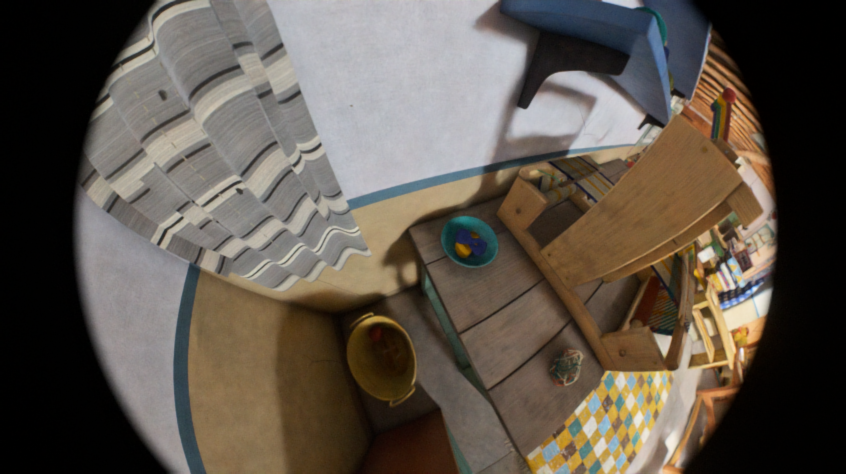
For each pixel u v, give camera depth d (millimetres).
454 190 473
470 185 487
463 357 748
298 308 623
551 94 311
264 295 455
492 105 292
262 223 231
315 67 143
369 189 340
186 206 133
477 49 193
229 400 170
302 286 521
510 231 513
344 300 810
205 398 123
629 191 183
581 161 445
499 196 627
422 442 464
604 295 384
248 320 346
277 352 398
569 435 534
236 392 199
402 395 570
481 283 415
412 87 215
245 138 125
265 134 148
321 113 190
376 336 795
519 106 302
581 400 232
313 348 596
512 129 367
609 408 570
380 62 171
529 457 499
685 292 160
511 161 474
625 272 233
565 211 589
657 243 153
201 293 229
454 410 717
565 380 254
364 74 175
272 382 316
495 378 287
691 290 169
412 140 292
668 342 718
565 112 380
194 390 111
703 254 678
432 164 361
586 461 381
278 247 276
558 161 422
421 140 300
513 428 221
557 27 132
